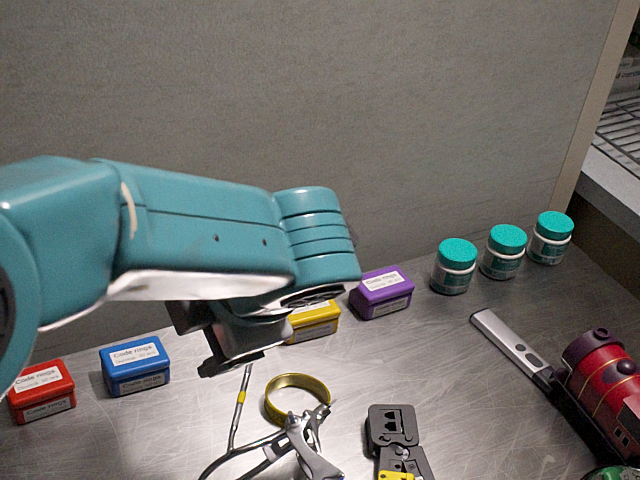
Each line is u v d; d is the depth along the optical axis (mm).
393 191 1042
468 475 846
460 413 909
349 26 847
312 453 756
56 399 849
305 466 815
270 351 957
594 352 879
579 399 893
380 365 954
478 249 1130
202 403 891
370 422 858
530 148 1113
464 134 1034
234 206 453
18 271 312
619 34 1044
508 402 926
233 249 437
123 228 374
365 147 970
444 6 886
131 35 743
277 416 874
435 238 1145
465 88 982
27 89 730
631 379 847
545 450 878
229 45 797
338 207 545
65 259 346
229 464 834
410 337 992
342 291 537
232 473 826
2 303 306
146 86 784
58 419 858
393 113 955
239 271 443
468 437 884
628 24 1039
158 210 399
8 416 854
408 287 1004
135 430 856
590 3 985
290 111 884
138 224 378
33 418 848
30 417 845
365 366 951
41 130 763
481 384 944
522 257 1074
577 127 1128
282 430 791
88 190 353
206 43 784
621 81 1413
